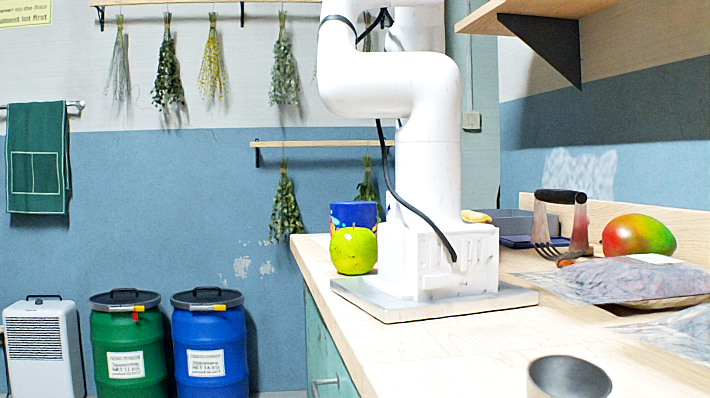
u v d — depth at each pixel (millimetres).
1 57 2506
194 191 2693
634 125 1090
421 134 704
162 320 2702
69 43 2557
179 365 2452
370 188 2674
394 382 458
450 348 542
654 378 431
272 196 2751
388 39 994
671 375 433
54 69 2553
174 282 2701
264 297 2772
